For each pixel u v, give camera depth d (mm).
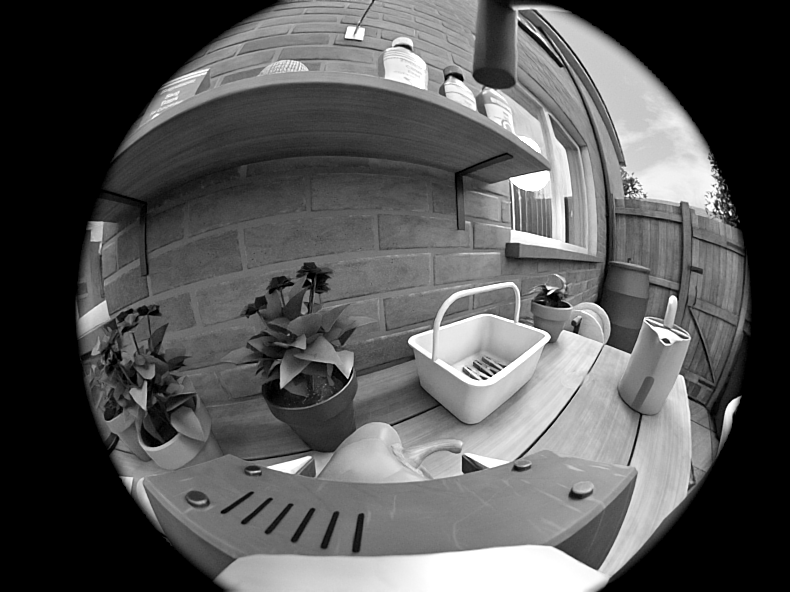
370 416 260
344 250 297
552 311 392
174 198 116
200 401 121
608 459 117
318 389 207
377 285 340
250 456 155
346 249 299
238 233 207
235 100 53
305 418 150
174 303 162
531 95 515
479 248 435
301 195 239
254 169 186
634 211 949
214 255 192
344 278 309
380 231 317
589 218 1080
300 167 223
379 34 138
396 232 331
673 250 664
